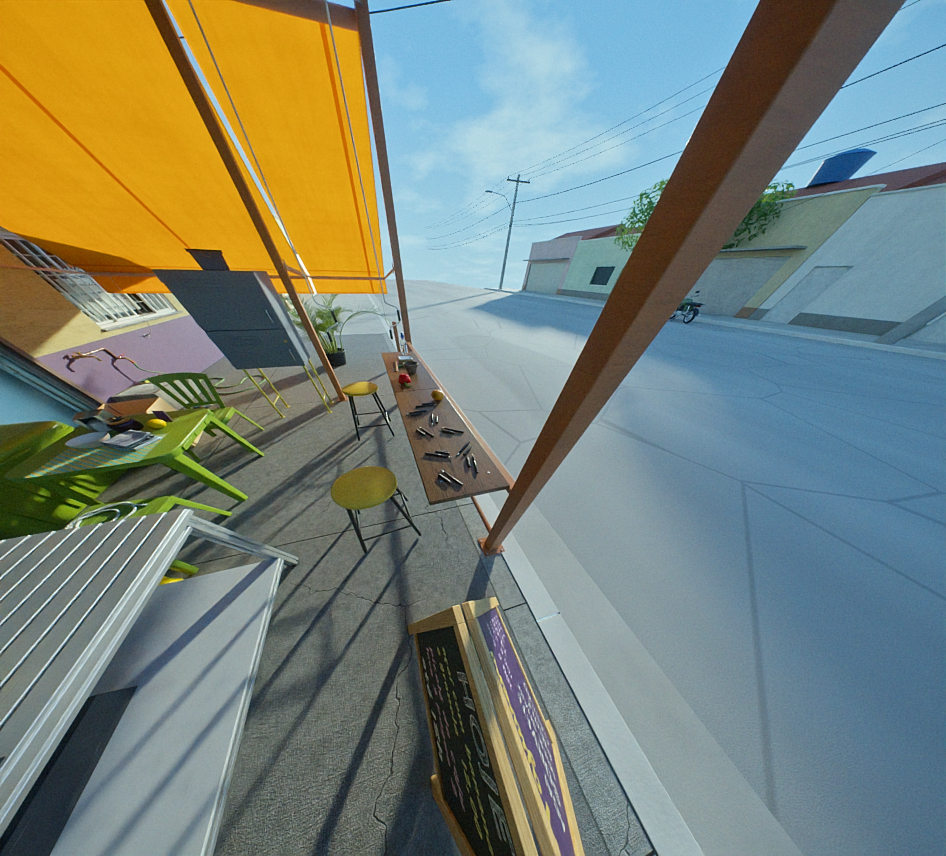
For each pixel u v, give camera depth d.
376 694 0.983
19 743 0.406
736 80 0.205
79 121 1.531
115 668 0.889
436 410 1.346
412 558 1.450
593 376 0.421
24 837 0.580
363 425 2.670
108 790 0.683
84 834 0.630
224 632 0.982
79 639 0.519
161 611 1.037
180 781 0.697
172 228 2.243
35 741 0.419
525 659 1.082
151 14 1.137
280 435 2.478
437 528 1.622
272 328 2.007
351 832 0.741
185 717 0.796
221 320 1.873
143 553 0.676
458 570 1.397
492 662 0.534
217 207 2.125
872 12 0.168
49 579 0.616
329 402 3.103
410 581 1.342
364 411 2.933
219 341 1.981
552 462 0.653
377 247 2.785
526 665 1.066
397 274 2.218
